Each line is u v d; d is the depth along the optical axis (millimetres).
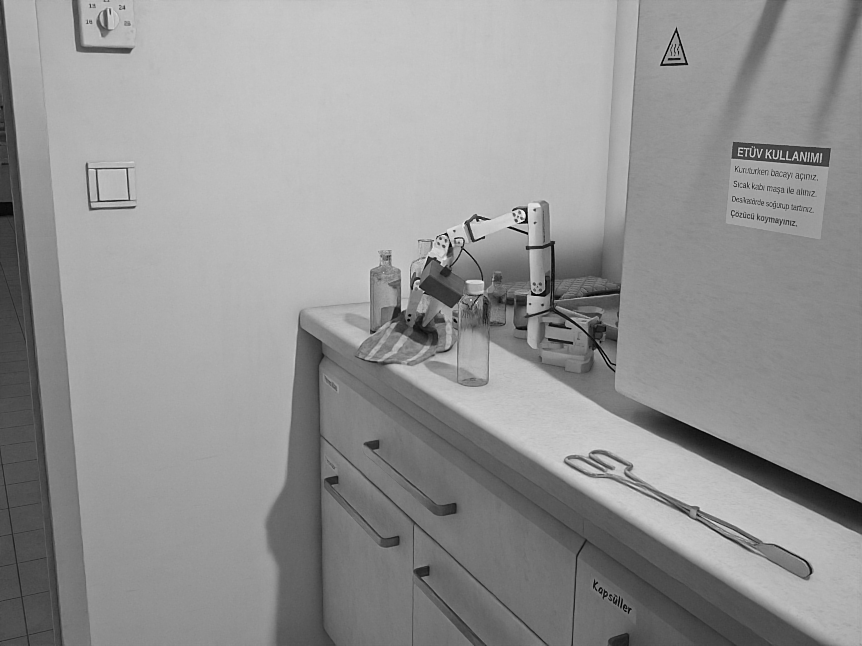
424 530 1517
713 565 866
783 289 978
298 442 1937
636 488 1027
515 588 1265
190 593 1902
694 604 953
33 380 1722
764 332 1008
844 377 921
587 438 1175
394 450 1593
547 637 1203
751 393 1034
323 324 1757
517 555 1252
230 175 1750
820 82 912
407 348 1539
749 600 823
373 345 1549
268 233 1808
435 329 1586
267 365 1868
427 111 1903
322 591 2043
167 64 1655
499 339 1647
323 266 1875
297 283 1858
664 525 940
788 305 975
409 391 1429
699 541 907
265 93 1745
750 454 1129
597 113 2092
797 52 933
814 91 919
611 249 2154
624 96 2059
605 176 2140
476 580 1372
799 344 967
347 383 1771
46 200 1612
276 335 1862
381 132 1867
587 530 1112
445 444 1437
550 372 1454
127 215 1682
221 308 1799
